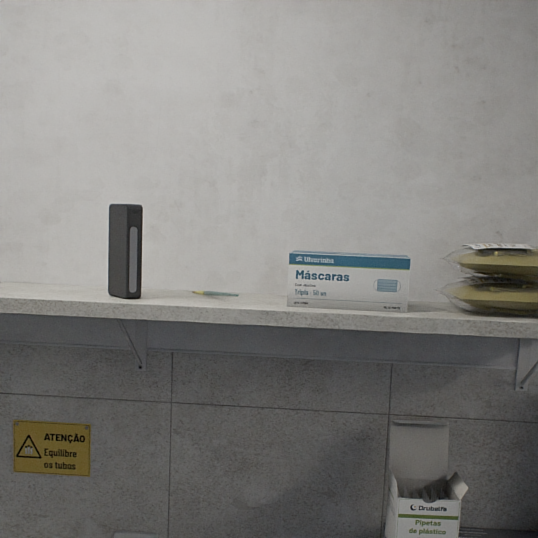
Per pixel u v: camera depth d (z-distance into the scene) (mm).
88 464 1476
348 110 1354
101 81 1375
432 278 1386
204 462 1462
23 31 1372
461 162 1353
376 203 1373
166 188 1395
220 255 1405
